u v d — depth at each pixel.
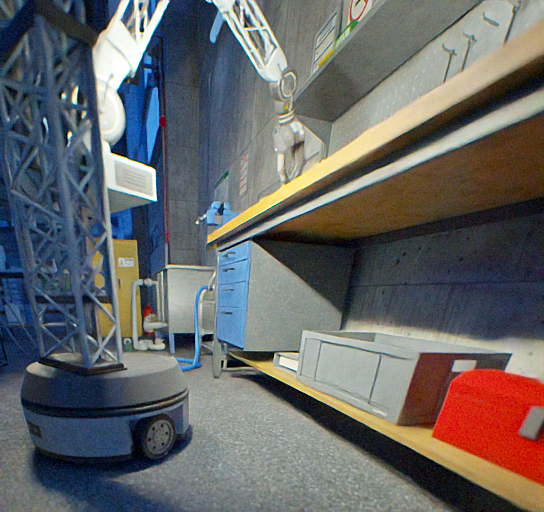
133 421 1.051
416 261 1.381
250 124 2.709
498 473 0.693
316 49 1.783
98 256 4.129
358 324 1.784
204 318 3.260
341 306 1.751
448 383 0.924
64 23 0.609
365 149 0.694
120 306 4.495
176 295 3.087
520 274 1.018
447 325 1.285
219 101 3.318
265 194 2.614
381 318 1.618
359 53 1.210
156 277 3.709
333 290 1.695
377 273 1.602
